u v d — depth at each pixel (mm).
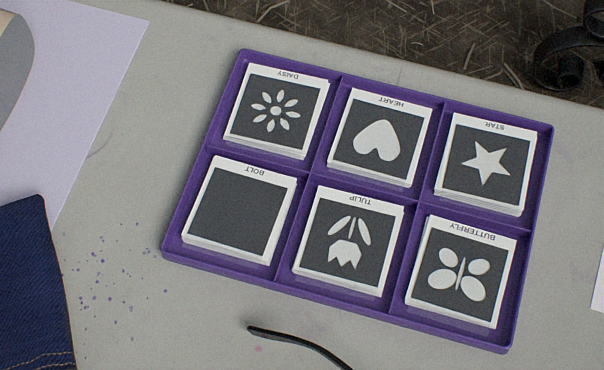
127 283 531
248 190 547
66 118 581
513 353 514
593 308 526
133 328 518
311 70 593
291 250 540
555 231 549
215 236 533
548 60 1513
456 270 528
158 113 585
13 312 504
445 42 1528
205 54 607
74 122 580
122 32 613
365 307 513
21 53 573
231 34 615
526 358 513
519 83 1488
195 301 526
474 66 1506
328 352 479
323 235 535
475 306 518
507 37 1534
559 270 538
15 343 497
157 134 578
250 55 598
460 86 597
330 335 518
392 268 535
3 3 623
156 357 511
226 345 514
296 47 610
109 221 549
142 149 573
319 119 582
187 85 595
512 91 597
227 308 525
